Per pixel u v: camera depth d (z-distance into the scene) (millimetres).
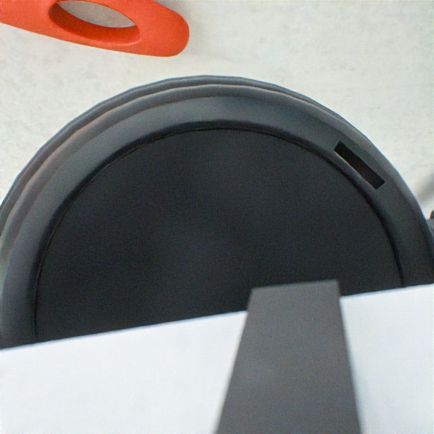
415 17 217
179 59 229
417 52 226
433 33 221
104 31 217
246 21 218
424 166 264
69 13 216
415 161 262
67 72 233
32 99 242
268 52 227
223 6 215
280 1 213
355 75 233
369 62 229
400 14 216
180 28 211
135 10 206
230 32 221
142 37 211
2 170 268
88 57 229
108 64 231
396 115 246
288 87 237
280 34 222
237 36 222
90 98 241
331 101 241
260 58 228
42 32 213
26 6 205
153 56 228
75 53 228
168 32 210
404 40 223
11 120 249
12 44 226
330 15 217
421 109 244
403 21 218
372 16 217
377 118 247
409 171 266
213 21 218
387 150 258
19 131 253
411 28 220
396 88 237
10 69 233
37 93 240
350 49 226
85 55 228
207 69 232
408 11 215
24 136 255
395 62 229
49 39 224
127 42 214
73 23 214
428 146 256
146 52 216
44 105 244
